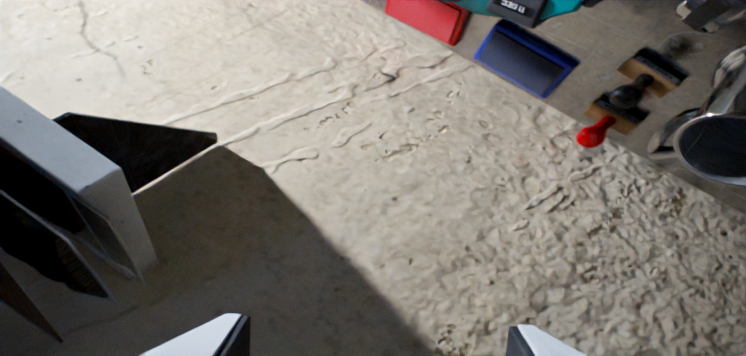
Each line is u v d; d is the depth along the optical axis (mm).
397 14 710
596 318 575
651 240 637
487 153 669
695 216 664
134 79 650
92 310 506
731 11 449
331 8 762
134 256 486
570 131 707
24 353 479
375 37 745
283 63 697
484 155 666
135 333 501
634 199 664
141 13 706
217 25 714
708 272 625
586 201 652
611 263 613
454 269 581
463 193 633
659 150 513
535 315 567
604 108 633
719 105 458
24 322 492
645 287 603
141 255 495
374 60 722
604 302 586
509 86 733
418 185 630
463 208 622
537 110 718
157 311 514
